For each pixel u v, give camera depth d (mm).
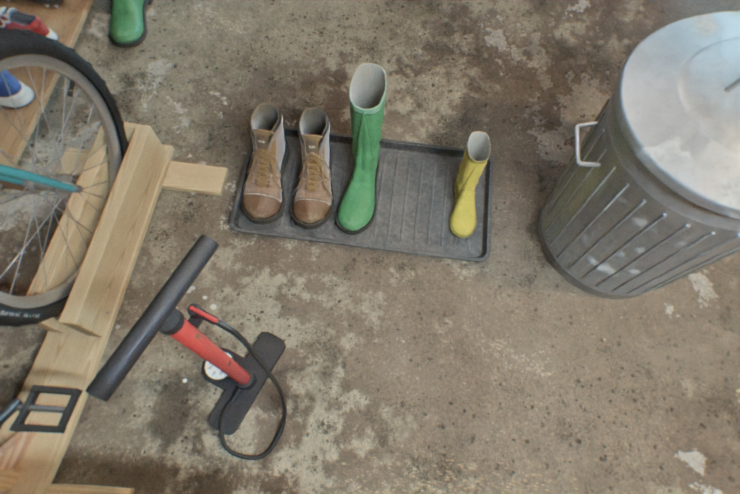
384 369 1319
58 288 1188
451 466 1234
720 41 999
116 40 1683
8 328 1329
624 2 1897
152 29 1756
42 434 1197
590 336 1379
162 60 1704
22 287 1373
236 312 1366
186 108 1630
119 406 1260
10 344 1313
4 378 1281
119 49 1714
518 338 1368
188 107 1632
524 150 1617
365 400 1286
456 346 1352
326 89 1685
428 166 1575
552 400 1306
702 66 967
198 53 1723
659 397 1322
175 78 1676
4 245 1419
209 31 1764
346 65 1730
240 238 1454
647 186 979
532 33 1822
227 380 1276
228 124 1612
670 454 1268
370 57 1749
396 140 1614
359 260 1441
